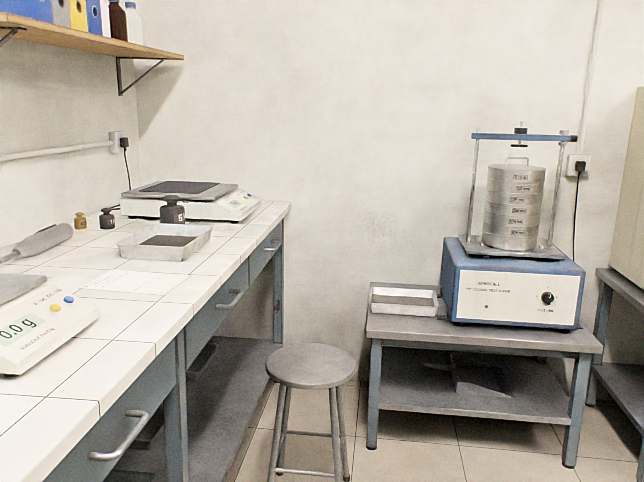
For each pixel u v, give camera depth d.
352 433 2.209
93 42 1.648
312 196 2.434
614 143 2.249
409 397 2.100
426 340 1.944
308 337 2.599
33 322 0.943
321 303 2.551
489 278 1.936
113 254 1.554
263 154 2.412
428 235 2.420
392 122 2.321
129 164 2.376
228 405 2.015
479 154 2.314
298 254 2.505
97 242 1.677
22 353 0.866
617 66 2.180
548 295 1.898
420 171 2.357
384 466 2.016
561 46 2.183
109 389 0.842
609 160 2.266
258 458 2.043
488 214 2.052
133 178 2.420
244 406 2.011
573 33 2.168
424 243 2.431
